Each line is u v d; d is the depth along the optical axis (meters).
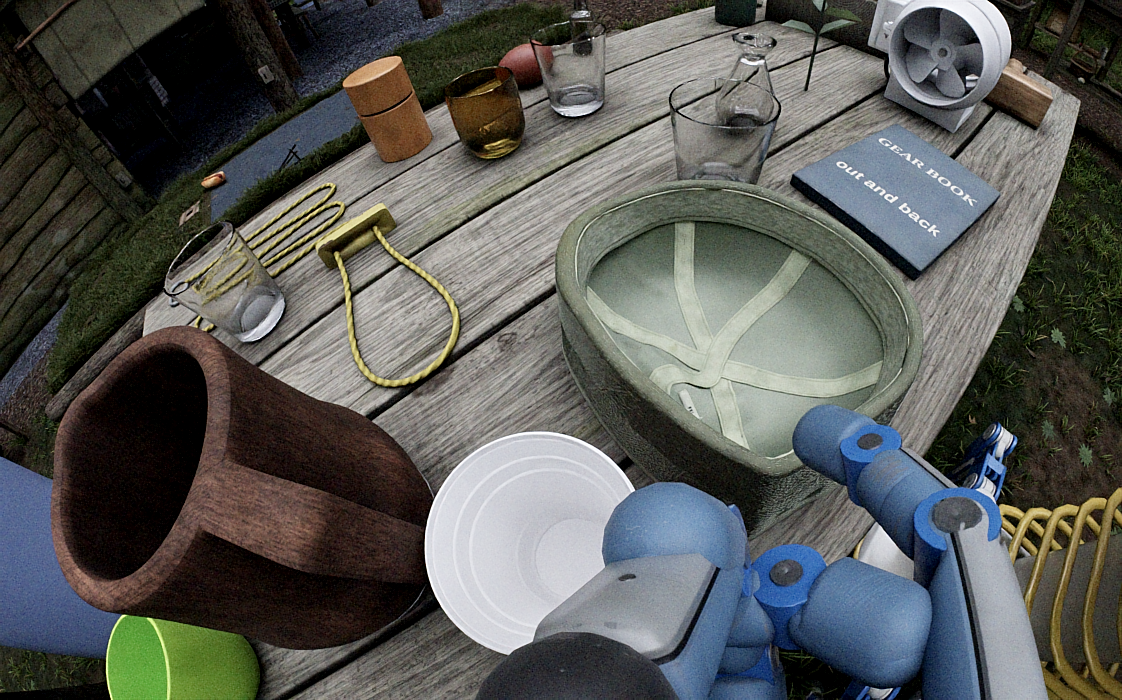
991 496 0.574
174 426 0.146
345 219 0.434
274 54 2.274
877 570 0.061
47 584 0.427
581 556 0.227
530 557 0.223
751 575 0.072
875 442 0.091
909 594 0.053
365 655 0.205
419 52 1.764
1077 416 0.814
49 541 0.470
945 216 0.312
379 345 0.329
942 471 0.836
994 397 0.908
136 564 0.104
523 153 0.447
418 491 0.199
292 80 3.252
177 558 0.081
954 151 0.387
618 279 0.297
